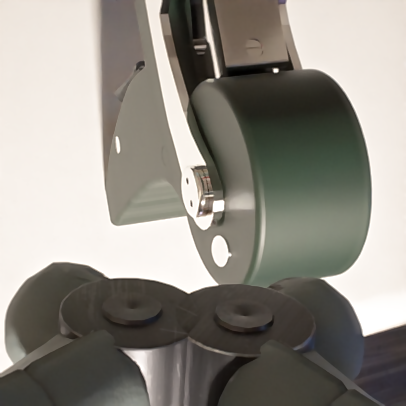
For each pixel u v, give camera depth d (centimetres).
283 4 30.3
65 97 37.4
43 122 37.0
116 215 36.3
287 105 26.3
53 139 37.1
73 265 13.7
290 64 29.9
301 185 25.8
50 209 36.7
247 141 25.6
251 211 25.8
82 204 37.1
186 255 38.0
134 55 38.4
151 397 12.2
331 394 11.3
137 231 37.5
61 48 37.6
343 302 13.5
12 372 11.1
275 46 28.3
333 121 26.4
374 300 40.1
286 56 28.4
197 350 12.1
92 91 37.7
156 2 29.1
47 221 36.6
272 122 25.9
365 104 41.0
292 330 12.4
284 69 30.3
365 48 41.3
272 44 28.3
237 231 26.8
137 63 36.1
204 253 29.1
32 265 36.3
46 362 11.4
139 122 32.8
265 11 28.4
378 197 40.7
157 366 12.0
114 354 11.8
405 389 136.8
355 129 26.4
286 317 12.7
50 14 37.6
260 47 28.3
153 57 30.8
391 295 40.3
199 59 29.4
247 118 25.8
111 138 37.7
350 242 26.9
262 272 26.5
